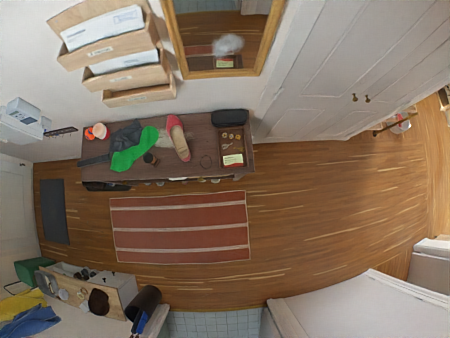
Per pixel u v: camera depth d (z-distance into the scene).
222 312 1.677
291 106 1.073
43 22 0.285
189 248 1.774
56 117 0.873
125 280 1.519
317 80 0.783
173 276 1.734
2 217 1.162
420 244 1.662
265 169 1.885
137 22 0.391
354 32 0.451
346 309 1.154
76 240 1.759
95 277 1.459
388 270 1.702
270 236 1.798
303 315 1.286
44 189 1.825
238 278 1.737
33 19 0.253
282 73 0.731
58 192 1.825
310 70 0.709
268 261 1.762
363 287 1.405
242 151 1.036
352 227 1.801
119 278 1.545
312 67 0.686
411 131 1.968
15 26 0.229
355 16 0.381
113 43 0.396
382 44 0.465
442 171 1.888
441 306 0.406
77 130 1.094
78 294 1.254
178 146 1.015
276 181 1.870
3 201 1.230
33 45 0.343
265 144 1.918
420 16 0.251
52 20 0.291
